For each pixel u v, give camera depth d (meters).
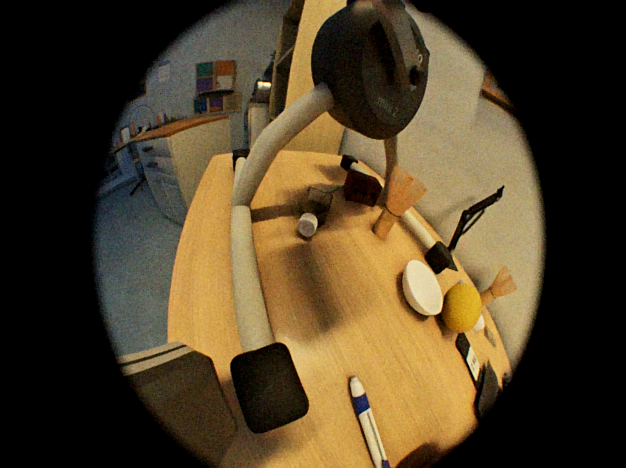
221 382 0.069
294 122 0.116
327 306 0.139
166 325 0.462
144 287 0.496
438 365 0.105
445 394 0.077
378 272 0.184
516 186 0.099
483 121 0.130
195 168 0.706
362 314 0.140
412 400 0.080
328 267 0.171
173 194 0.680
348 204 0.281
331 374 0.097
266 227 0.188
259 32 0.811
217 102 1.315
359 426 0.066
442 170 0.288
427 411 0.068
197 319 0.092
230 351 0.088
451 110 0.199
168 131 0.413
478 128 0.151
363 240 0.220
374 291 0.163
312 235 0.199
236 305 0.089
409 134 0.350
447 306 0.134
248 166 0.130
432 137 0.284
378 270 0.187
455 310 0.119
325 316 0.131
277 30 0.878
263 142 0.119
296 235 0.192
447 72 0.149
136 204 0.839
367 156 0.548
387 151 0.210
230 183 0.238
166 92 0.698
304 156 0.421
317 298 0.142
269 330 0.087
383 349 0.118
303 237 0.193
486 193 0.183
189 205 0.754
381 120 0.124
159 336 0.400
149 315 0.426
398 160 0.221
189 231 0.147
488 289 0.163
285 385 0.058
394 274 0.189
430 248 0.223
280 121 0.113
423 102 0.263
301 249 0.179
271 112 0.780
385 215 0.211
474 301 0.102
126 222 0.651
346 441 0.056
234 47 0.839
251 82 1.373
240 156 0.245
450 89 0.170
